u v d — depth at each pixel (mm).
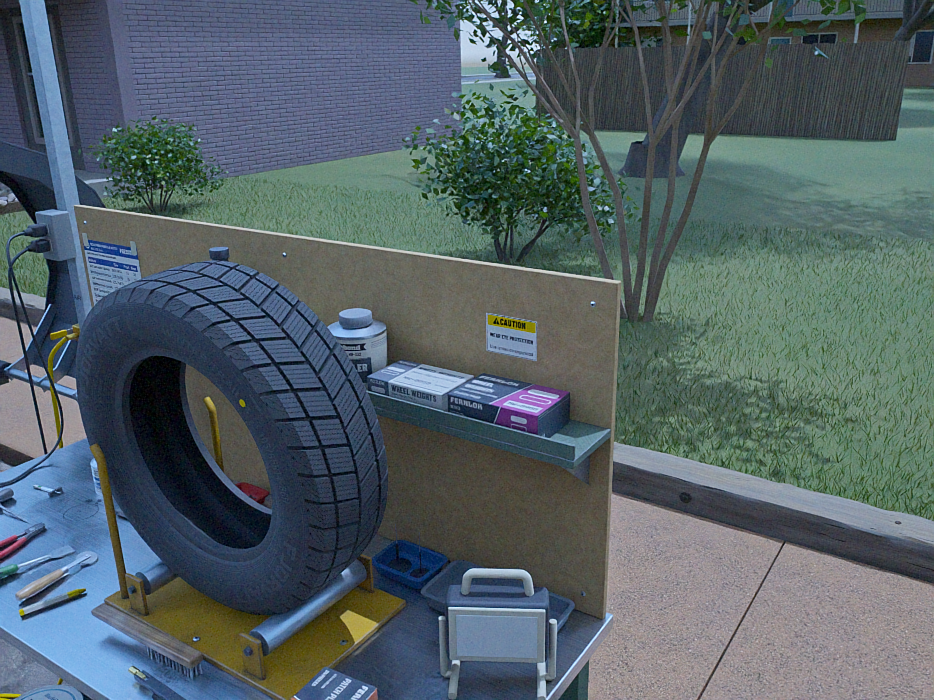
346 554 1293
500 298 1397
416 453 1614
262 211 9703
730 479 3270
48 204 2825
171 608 1507
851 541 2960
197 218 9432
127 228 1929
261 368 1157
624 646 2559
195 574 1434
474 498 1563
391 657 1392
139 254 1932
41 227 2035
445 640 1317
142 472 1467
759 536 3122
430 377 1440
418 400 1399
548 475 1449
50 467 2062
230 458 1965
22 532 1760
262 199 10505
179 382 1513
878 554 2916
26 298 5914
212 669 1372
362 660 1386
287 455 1166
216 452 1660
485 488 1540
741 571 2916
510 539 1542
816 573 2897
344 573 1478
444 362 1507
